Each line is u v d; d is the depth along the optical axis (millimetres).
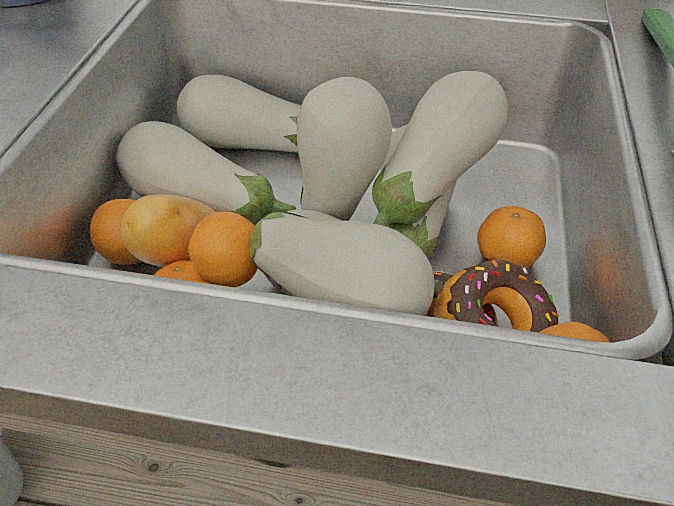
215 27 690
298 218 464
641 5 645
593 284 509
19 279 388
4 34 595
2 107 513
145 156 592
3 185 464
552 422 324
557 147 703
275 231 459
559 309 561
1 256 402
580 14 630
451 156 526
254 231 478
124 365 346
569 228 616
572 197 621
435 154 522
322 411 328
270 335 360
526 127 707
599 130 556
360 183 518
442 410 328
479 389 337
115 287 384
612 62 570
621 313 433
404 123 732
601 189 524
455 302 459
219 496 887
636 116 511
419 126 535
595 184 544
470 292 465
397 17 645
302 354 352
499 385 339
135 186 610
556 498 311
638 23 618
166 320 367
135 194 661
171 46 703
